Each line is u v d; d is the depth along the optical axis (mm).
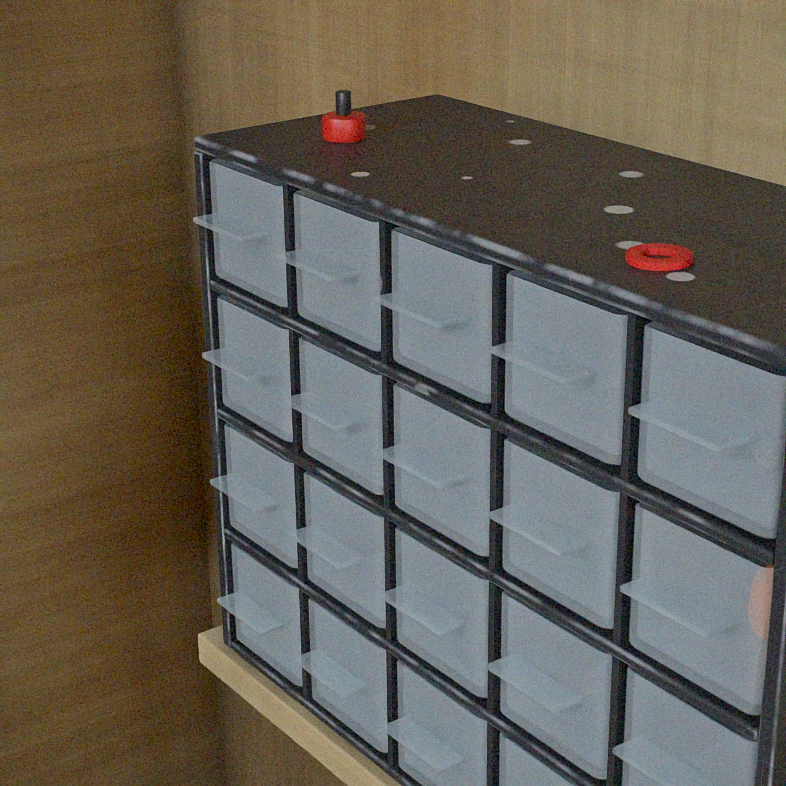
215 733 1472
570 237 654
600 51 865
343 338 764
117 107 1222
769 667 577
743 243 644
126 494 1334
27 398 1251
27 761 1356
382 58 1025
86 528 1320
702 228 663
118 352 1288
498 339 662
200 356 1326
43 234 1217
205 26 1193
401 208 696
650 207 693
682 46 817
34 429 1263
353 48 1048
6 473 1260
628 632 646
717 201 700
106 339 1278
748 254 631
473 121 845
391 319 727
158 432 1334
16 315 1224
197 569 1402
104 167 1231
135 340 1294
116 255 1260
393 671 797
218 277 851
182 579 1396
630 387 604
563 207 694
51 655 1338
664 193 713
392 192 720
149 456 1336
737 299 582
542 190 720
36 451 1270
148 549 1364
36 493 1282
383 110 872
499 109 945
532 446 658
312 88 1098
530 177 741
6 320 1220
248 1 1137
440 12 967
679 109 829
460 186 728
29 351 1240
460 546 725
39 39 1169
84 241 1240
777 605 566
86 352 1271
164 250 1285
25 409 1253
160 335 1307
